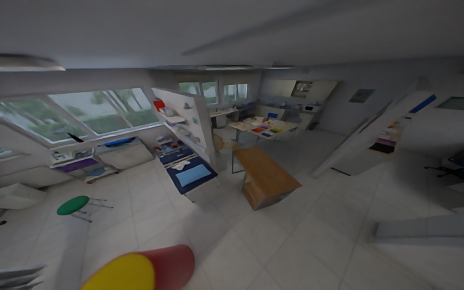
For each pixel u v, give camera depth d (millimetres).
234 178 2471
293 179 1383
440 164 2626
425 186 2158
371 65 2753
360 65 2870
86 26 348
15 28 343
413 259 1181
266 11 301
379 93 2889
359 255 1390
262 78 4918
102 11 273
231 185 2319
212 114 4289
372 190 2123
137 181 2487
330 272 1281
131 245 1544
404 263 1272
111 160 2445
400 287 1178
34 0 227
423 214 1752
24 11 261
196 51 703
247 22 362
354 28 452
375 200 1961
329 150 3219
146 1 243
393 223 1485
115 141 2372
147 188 2323
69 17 294
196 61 1366
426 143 2781
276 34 489
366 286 1191
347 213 1799
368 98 3056
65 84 1750
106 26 353
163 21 334
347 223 1682
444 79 2234
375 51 1101
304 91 3893
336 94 3483
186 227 1705
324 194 2086
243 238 1570
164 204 2022
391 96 2783
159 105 1997
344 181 2313
